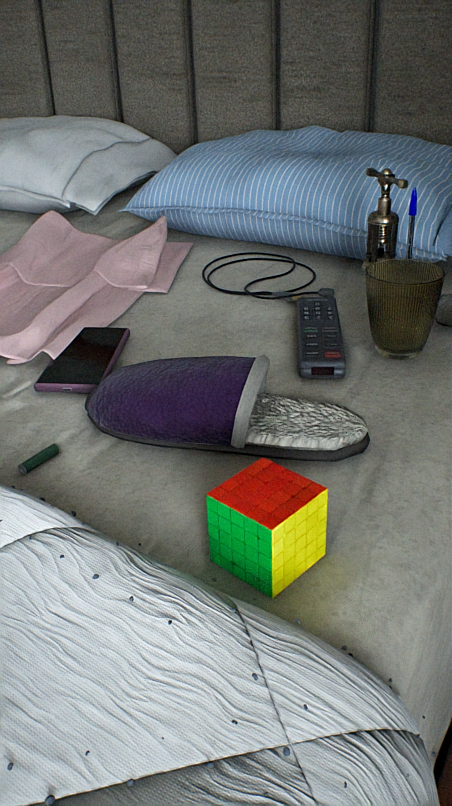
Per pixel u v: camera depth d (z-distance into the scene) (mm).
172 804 346
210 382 651
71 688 405
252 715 382
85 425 715
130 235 1280
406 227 1011
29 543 483
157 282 1046
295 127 1514
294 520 489
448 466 638
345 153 1168
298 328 849
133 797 351
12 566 477
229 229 1183
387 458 648
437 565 545
